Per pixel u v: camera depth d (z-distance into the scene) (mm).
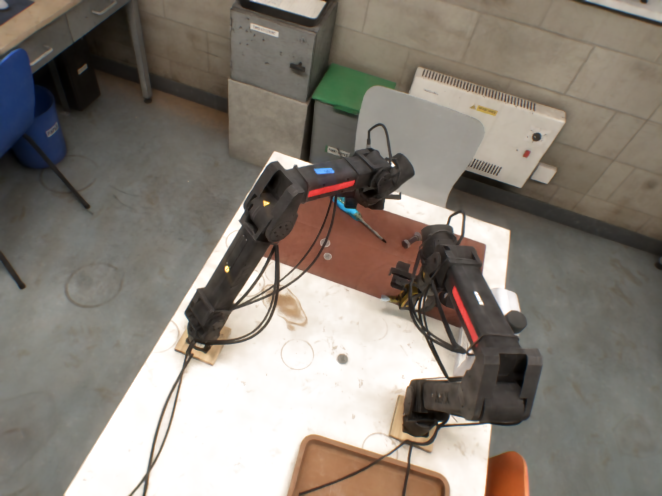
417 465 984
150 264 2043
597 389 1976
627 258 2452
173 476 911
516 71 2036
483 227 1418
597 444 1834
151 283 1988
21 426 1599
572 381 1982
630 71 1897
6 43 1632
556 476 1740
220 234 2190
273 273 1218
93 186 2257
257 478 928
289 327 1133
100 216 2158
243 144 2408
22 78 1603
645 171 2181
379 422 1026
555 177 2349
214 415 988
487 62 2046
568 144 2202
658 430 1904
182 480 909
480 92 2070
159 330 1868
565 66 1959
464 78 2129
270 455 956
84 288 1933
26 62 1594
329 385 1060
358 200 1119
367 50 2177
